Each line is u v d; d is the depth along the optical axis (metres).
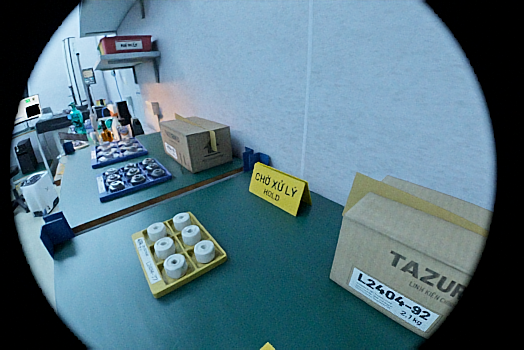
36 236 1.620
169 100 0.957
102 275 0.250
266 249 0.290
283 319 0.202
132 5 1.008
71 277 0.243
